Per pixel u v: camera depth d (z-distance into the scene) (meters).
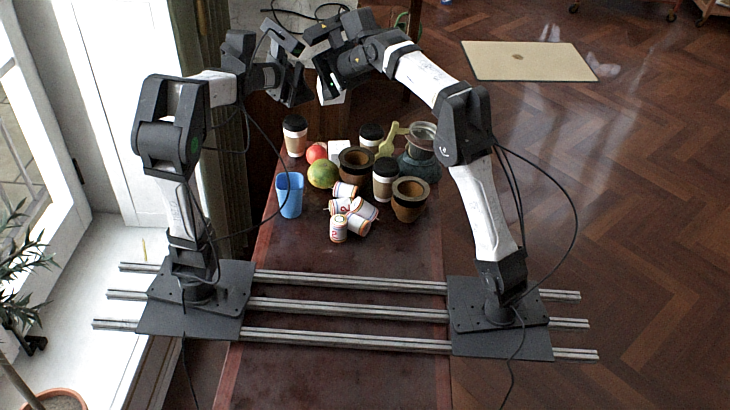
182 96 0.848
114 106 1.559
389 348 1.081
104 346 1.559
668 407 1.857
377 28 1.126
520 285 1.085
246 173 2.097
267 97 1.929
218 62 1.626
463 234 2.392
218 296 1.112
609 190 2.666
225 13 1.642
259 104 1.951
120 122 1.597
